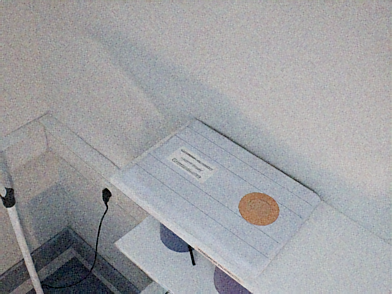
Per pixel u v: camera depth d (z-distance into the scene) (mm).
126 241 1293
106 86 1500
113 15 1293
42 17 1565
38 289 1849
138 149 1557
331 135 989
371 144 929
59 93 1752
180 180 1061
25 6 1549
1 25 1512
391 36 786
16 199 2015
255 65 1038
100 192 1782
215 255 968
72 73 1609
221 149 1142
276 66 999
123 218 1911
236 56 1063
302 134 1044
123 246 1281
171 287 1203
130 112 1479
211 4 1035
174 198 1023
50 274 2534
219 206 1016
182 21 1123
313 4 862
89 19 1381
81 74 1570
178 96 1277
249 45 1021
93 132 1716
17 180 1961
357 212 1043
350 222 1055
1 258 2128
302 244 1003
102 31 1366
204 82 1179
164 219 1026
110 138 1650
